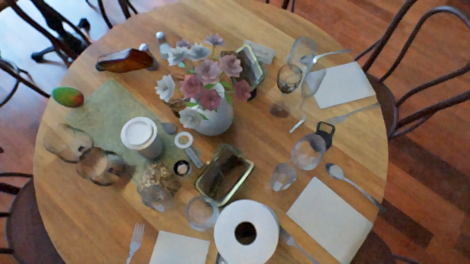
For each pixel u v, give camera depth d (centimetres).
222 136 88.1
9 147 165.2
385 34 117.1
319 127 86.5
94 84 95.2
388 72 123.6
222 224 55.6
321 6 210.6
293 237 76.6
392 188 157.2
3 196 154.1
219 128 79.5
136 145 72.5
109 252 74.8
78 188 81.4
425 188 157.3
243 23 106.2
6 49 193.1
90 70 97.4
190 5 109.6
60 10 207.4
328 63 99.2
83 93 93.8
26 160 162.2
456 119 174.3
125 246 75.4
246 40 96.2
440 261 142.7
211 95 59.3
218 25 105.7
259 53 97.4
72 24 122.2
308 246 75.7
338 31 201.2
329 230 77.0
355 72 97.4
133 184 82.0
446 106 101.5
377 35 200.0
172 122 89.9
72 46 177.3
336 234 76.6
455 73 97.5
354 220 78.0
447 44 197.3
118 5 209.7
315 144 84.9
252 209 55.6
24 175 110.2
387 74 124.6
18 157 162.9
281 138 87.9
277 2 211.9
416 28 106.5
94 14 206.0
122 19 204.3
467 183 158.6
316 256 74.7
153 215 78.6
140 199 80.3
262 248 53.4
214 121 76.9
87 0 209.4
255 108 92.0
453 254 144.1
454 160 163.9
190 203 79.9
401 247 145.2
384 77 126.8
